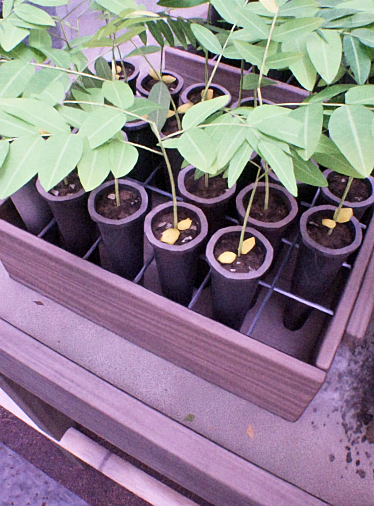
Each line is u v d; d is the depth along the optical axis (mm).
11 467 1081
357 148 192
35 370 368
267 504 305
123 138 227
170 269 325
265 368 318
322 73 223
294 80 607
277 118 214
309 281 334
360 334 323
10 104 211
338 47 226
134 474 802
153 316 348
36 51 261
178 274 329
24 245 374
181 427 337
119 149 216
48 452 1104
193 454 325
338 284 438
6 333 386
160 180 497
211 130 225
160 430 336
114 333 426
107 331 428
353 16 246
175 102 415
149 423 339
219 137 216
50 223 385
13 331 387
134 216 315
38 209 379
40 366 368
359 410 377
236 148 206
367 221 395
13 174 189
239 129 215
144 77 416
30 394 661
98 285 357
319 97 231
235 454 326
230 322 346
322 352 308
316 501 304
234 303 319
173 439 332
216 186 337
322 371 299
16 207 380
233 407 383
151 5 810
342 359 405
